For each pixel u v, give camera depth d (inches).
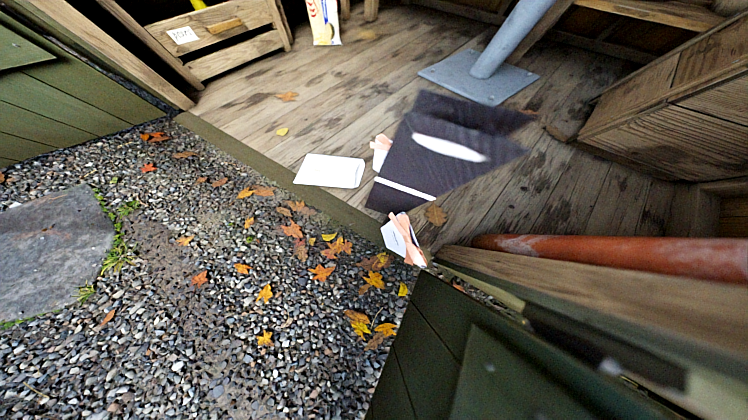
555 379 4.30
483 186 18.79
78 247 15.34
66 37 13.86
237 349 12.61
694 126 14.45
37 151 18.10
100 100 17.27
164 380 11.95
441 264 13.49
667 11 18.96
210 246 15.92
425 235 16.37
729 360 3.19
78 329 12.97
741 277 4.78
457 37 32.61
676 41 27.36
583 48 31.77
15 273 14.36
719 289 3.82
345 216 17.07
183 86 25.04
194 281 14.33
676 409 10.65
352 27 33.62
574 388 4.01
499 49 22.21
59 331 12.93
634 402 3.29
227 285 14.64
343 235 16.59
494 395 4.85
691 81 13.38
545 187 18.90
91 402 11.44
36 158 19.55
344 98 24.58
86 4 20.12
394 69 27.84
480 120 5.27
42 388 11.79
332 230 16.74
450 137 4.71
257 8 22.67
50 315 13.45
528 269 7.64
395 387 9.55
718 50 14.16
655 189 19.05
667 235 16.64
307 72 27.03
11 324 12.97
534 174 19.61
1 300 13.53
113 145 20.57
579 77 27.83
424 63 28.69
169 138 20.83
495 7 34.18
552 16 22.49
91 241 15.59
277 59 28.43
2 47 12.14
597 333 4.83
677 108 14.11
